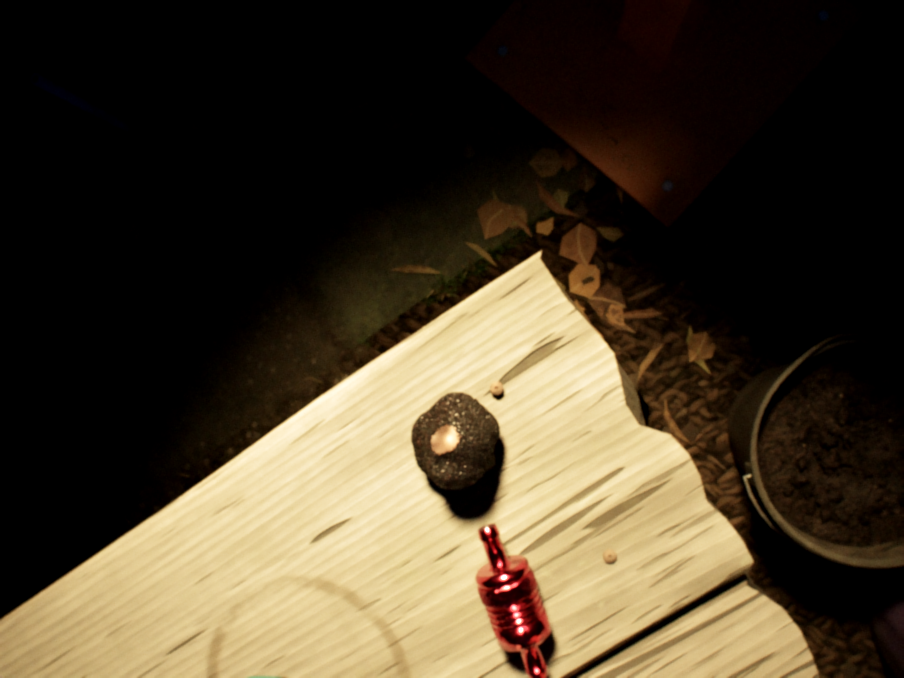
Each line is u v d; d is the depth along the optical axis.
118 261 1.266
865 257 1.053
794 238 1.071
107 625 0.358
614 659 0.322
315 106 1.207
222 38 1.240
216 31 1.117
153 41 1.194
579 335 0.322
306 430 0.342
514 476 0.323
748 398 0.972
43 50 1.164
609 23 1.111
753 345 1.079
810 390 0.875
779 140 1.078
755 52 1.072
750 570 1.073
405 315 1.174
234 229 1.229
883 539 0.851
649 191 1.095
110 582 0.358
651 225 1.109
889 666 0.985
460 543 0.327
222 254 1.232
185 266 1.243
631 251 1.113
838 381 0.868
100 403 1.268
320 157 1.203
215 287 1.232
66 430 1.279
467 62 1.163
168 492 1.240
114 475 1.259
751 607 0.306
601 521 0.316
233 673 0.344
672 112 1.091
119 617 0.356
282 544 0.343
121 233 1.266
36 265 1.297
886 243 1.048
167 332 1.247
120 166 1.270
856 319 1.054
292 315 1.207
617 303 1.113
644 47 1.056
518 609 0.294
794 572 1.062
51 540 1.281
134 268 1.261
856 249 1.054
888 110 1.051
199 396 1.234
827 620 1.052
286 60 1.218
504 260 1.148
